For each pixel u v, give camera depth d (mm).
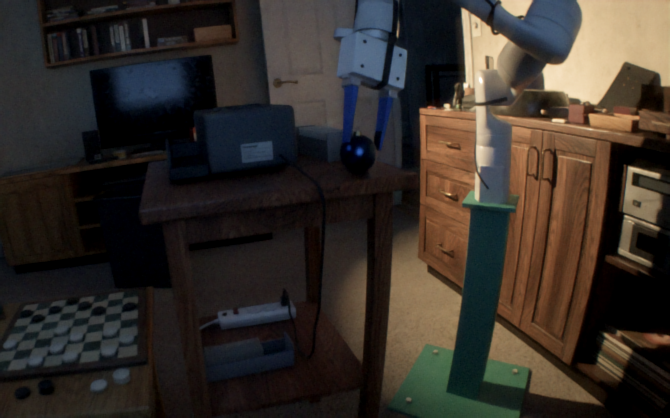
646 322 888
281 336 1003
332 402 1237
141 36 2602
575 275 1001
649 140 690
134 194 2335
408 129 6448
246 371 873
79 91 2743
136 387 768
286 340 910
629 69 973
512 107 1203
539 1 491
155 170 923
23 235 2514
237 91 2837
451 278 1692
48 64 2515
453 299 1687
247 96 2852
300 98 2740
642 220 782
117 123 2631
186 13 2650
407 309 1681
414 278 1934
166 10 2565
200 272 2346
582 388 1002
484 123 899
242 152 734
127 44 2545
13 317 1062
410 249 2268
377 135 672
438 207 1737
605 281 930
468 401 1094
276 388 822
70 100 2754
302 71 2696
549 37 481
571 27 466
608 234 883
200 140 854
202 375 735
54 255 2566
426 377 1242
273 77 2681
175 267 672
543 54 514
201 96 2629
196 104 2641
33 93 2715
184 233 657
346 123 656
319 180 653
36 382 803
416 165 4370
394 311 1684
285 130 729
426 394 1167
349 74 637
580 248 975
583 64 1198
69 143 2836
